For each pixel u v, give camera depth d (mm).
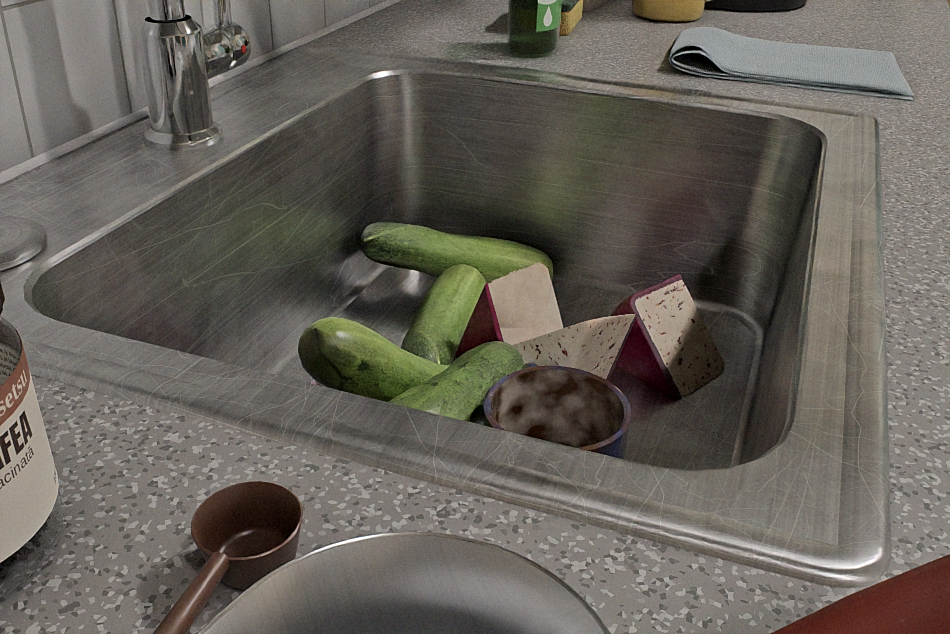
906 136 690
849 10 1084
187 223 583
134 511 321
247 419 363
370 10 1004
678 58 834
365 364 546
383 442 352
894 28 1008
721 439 642
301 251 720
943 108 755
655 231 794
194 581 267
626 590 295
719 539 310
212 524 299
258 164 648
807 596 294
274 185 671
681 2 983
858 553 305
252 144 640
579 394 550
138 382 383
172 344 585
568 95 772
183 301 589
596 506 323
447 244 799
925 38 972
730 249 777
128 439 356
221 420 365
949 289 478
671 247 794
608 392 534
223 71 652
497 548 188
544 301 689
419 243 796
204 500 297
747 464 348
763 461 349
